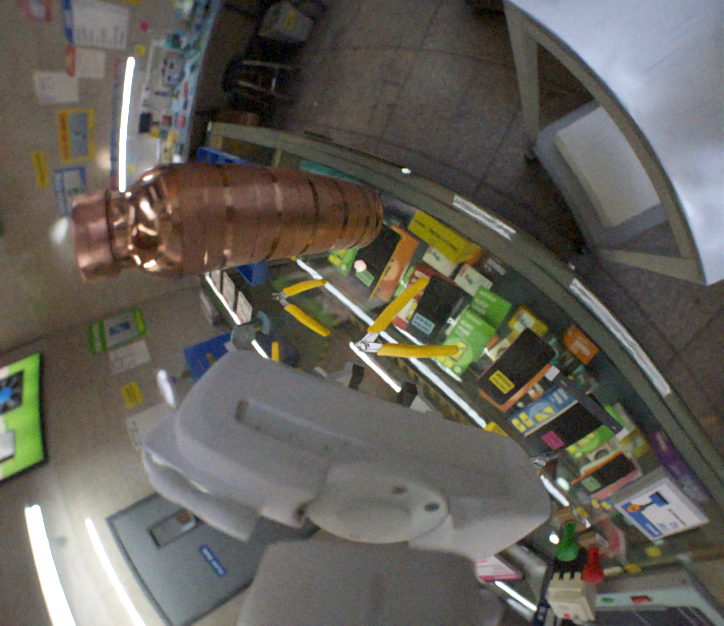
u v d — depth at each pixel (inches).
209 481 2.80
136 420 55.10
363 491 2.96
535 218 28.90
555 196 25.26
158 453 2.77
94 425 46.29
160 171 3.34
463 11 16.76
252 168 4.94
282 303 14.95
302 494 2.76
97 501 32.99
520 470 3.95
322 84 42.65
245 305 19.44
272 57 47.23
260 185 4.90
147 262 3.87
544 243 29.28
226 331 94.99
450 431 4.81
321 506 3.28
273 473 2.87
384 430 4.34
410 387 6.80
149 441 2.86
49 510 22.58
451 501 3.07
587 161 13.88
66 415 42.07
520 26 4.45
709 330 10.76
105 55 19.34
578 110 13.28
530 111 12.67
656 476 3.15
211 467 2.86
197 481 2.72
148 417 57.76
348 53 34.53
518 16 3.91
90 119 29.06
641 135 3.33
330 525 3.53
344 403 4.73
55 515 22.92
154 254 3.77
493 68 20.98
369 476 2.85
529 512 2.60
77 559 19.66
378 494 2.95
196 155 60.98
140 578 25.51
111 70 23.50
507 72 19.99
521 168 27.16
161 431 3.13
